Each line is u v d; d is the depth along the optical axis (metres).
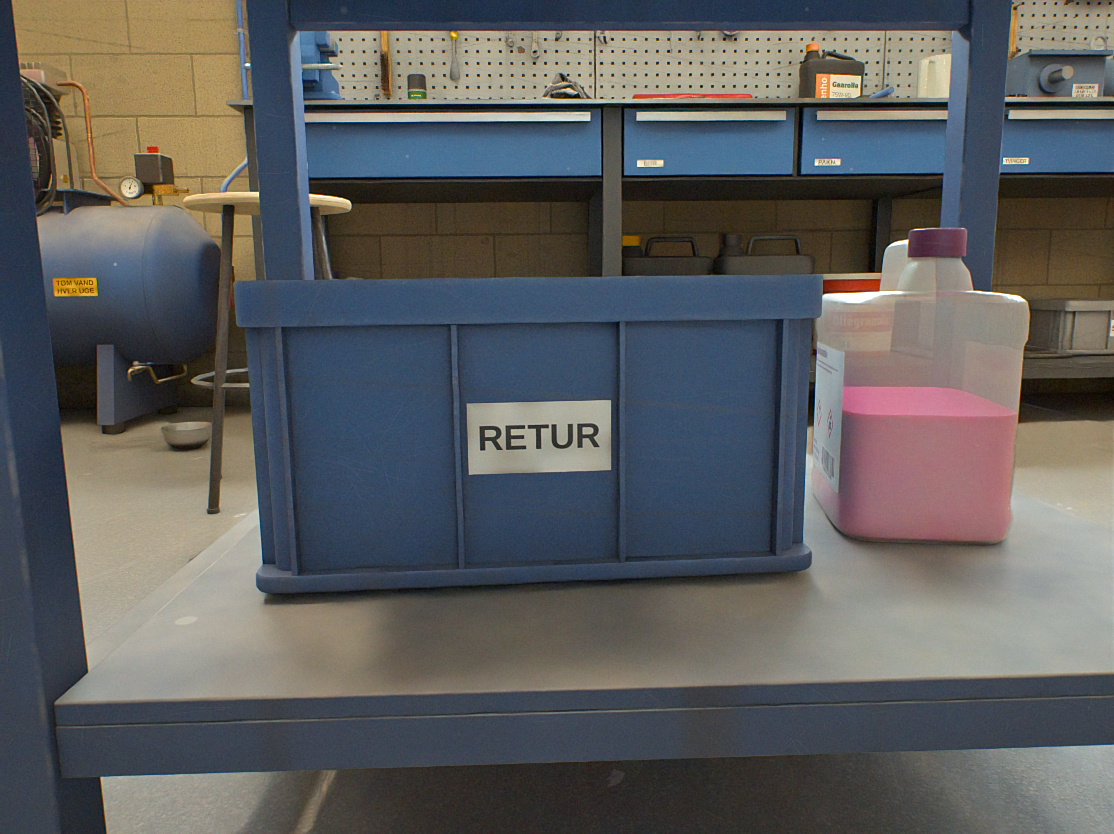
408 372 0.549
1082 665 0.456
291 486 0.543
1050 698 0.448
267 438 0.554
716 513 0.584
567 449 0.566
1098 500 1.565
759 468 0.582
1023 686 0.446
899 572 0.602
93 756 0.433
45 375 0.429
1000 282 2.933
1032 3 2.760
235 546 0.680
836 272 2.905
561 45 2.727
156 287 2.307
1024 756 0.734
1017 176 2.228
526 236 2.845
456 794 0.689
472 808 0.671
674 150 2.165
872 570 0.607
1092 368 2.319
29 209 0.418
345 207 1.631
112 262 2.284
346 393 0.547
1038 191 2.594
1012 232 2.905
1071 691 0.448
